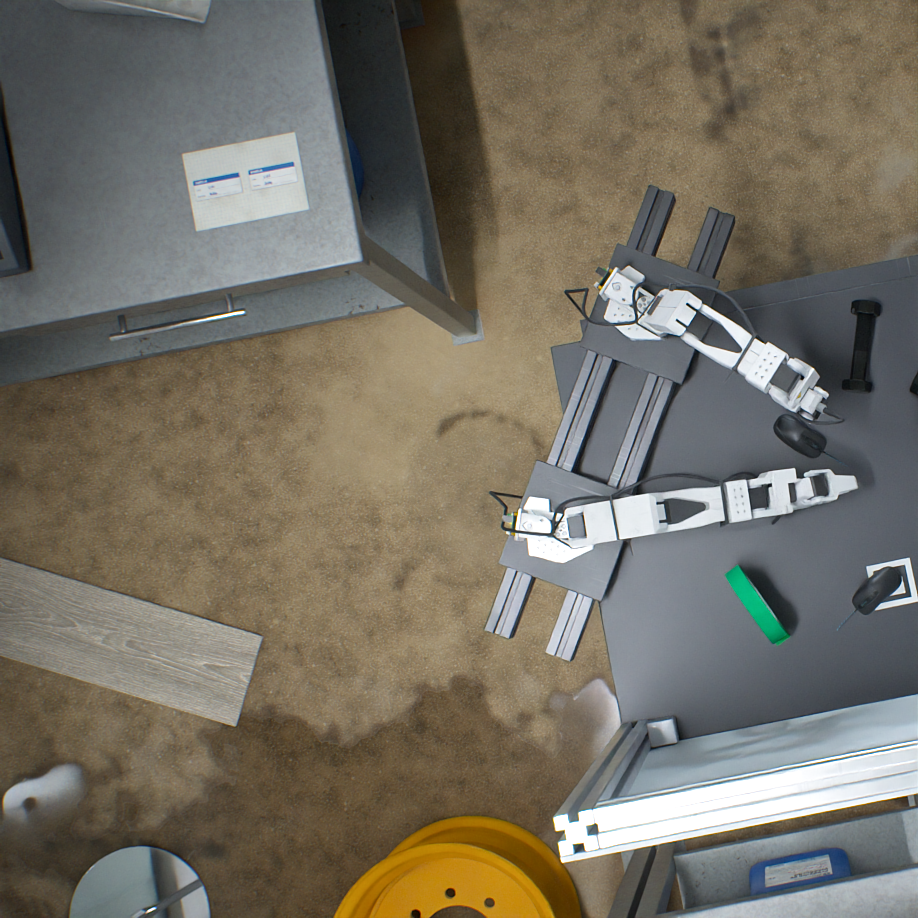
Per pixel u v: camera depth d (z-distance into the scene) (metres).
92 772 2.672
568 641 1.898
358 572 2.684
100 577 2.684
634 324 1.890
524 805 2.671
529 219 2.706
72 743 2.674
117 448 2.692
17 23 1.848
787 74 2.715
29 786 2.671
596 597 1.894
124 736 2.674
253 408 2.694
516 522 1.849
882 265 1.958
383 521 2.687
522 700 2.677
